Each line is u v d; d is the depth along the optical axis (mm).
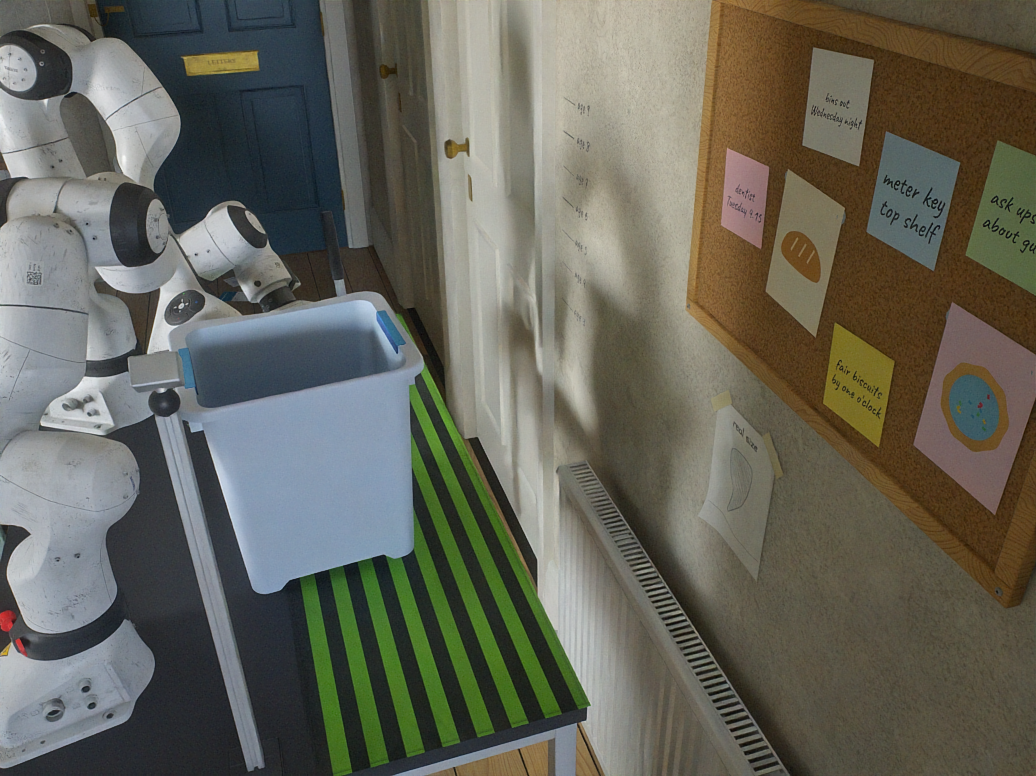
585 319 1711
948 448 801
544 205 1767
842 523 1001
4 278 1010
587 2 1449
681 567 1462
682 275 1282
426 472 1609
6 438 1024
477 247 2587
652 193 1333
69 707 1139
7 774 1098
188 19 3836
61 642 1106
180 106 3992
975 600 818
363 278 4204
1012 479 736
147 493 1573
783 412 1082
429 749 1117
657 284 1369
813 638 1101
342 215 4437
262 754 1093
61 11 3679
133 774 1095
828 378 959
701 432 1307
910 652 922
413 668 1227
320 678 1215
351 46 4068
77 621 1107
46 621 1094
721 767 1216
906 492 863
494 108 2184
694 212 1179
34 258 1017
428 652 1251
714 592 1356
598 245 1581
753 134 1023
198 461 1653
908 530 893
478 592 1349
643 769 1531
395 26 3234
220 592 943
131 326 1729
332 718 1159
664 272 1338
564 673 1215
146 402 1779
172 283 1486
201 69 3931
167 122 1505
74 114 3875
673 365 1362
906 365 838
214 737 1139
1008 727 804
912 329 822
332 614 1316
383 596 1346
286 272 1685
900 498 869
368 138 4223
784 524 1123
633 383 1530
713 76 1076
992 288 723
